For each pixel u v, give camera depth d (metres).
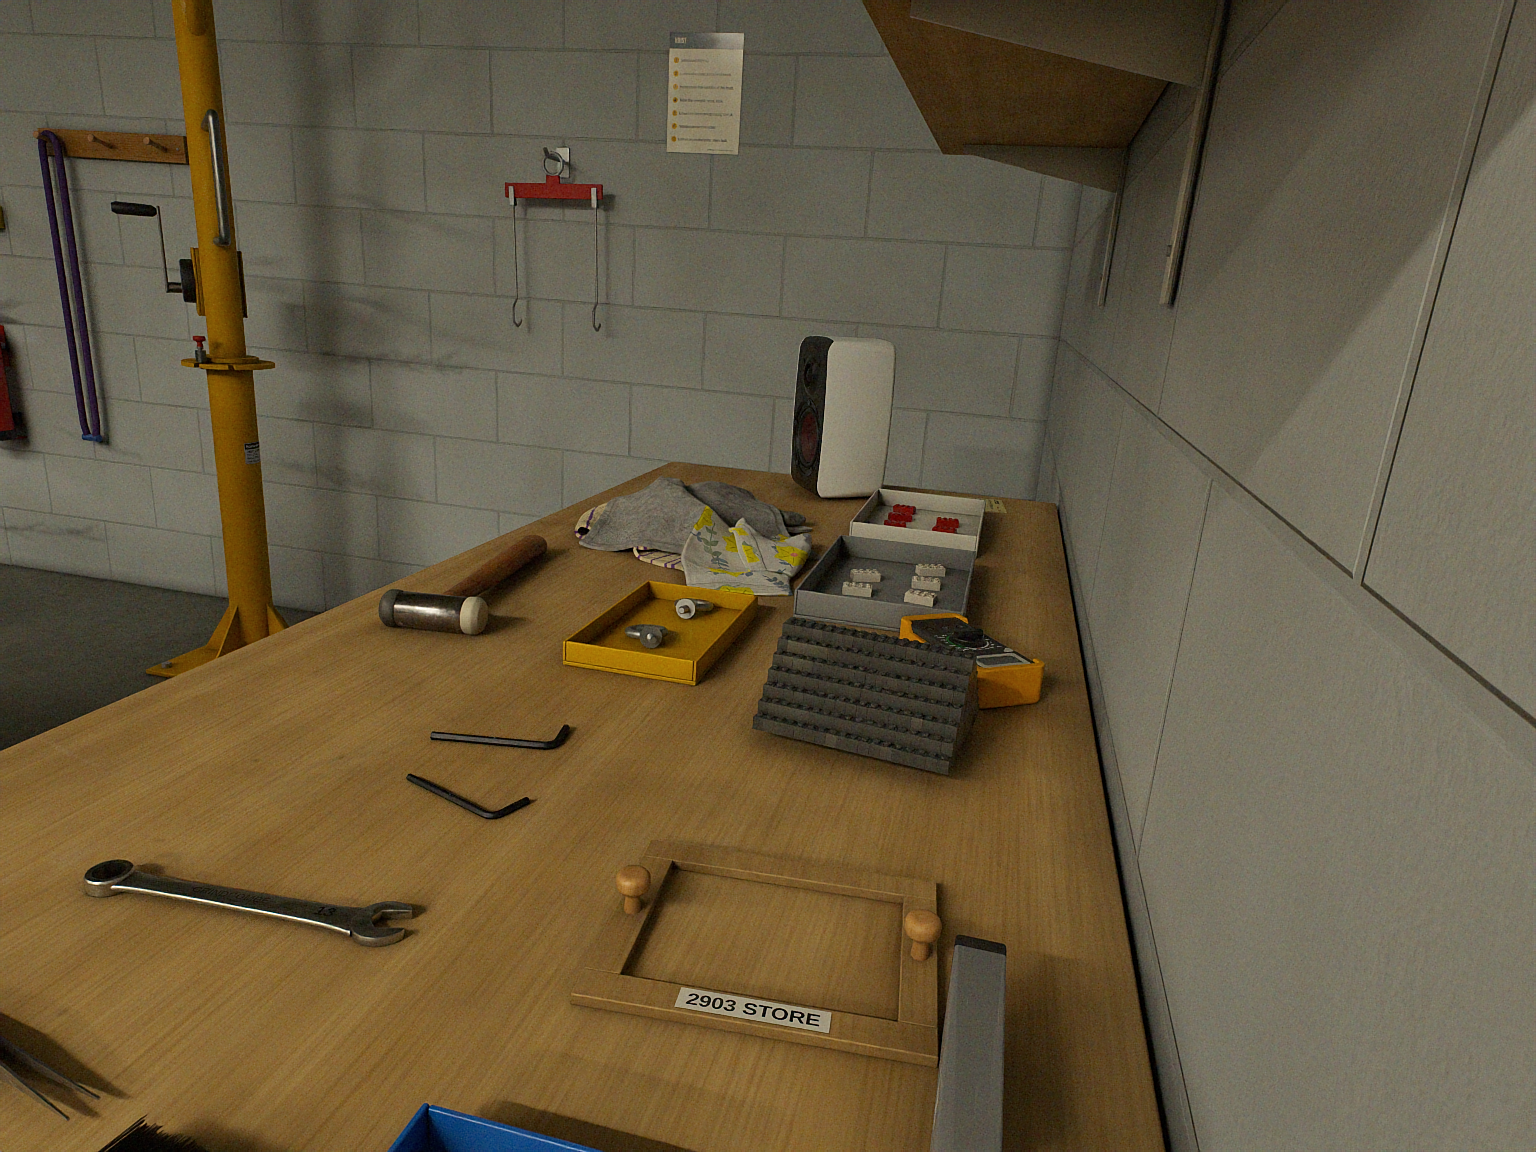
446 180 2.949
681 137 2.746
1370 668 0.264
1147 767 0.559
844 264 2.728
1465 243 0.244
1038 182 2.556
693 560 1.128
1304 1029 0.278
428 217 2.994
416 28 2.853
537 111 2.828
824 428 1.526
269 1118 0.381
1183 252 0.689
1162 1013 0.448
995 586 1.160
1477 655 0.210
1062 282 2.603
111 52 3.110
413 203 2.994
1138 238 0.998
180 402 3.391
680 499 1.231
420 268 3.044
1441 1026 0.205
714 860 0.557
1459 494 0.228
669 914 0.516
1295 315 0.384
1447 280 0.251
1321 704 0.297
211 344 2.724
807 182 2.696
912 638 0.890
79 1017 0.425
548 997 0.452
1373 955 0.241
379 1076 0.403
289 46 2.961
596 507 1.287
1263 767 0.345
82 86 3.166
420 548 3.308
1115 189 1.270
